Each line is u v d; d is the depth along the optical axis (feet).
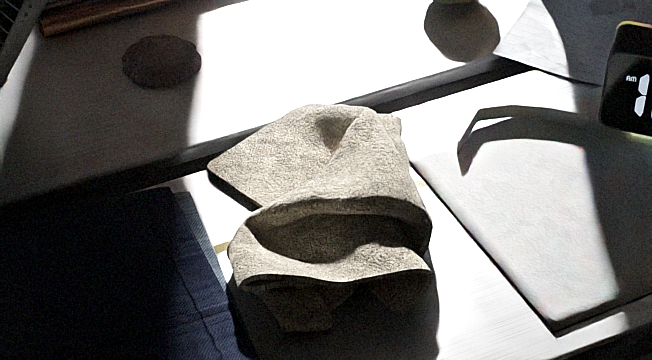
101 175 3.816
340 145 3.723
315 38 4.206
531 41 4.209
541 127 3.959
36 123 3.939
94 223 3.650
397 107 4.074
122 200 3.703
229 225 3.698
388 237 3.549
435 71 4.119
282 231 3.634
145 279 3.528
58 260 3.564
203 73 4.092
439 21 4.271
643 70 3.802
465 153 3.883
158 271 3.546
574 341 3.465
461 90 4.129
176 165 3.900
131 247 3.597
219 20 4.252
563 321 3.496
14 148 3.871
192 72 4.080
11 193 3.758
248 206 3.745
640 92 3.845
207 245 3.635
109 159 3.851
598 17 4.275
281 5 4.306
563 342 3.463
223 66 4.114
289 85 4.065
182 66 4.064
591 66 4.138
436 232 3.697
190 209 3.718
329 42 4.195
